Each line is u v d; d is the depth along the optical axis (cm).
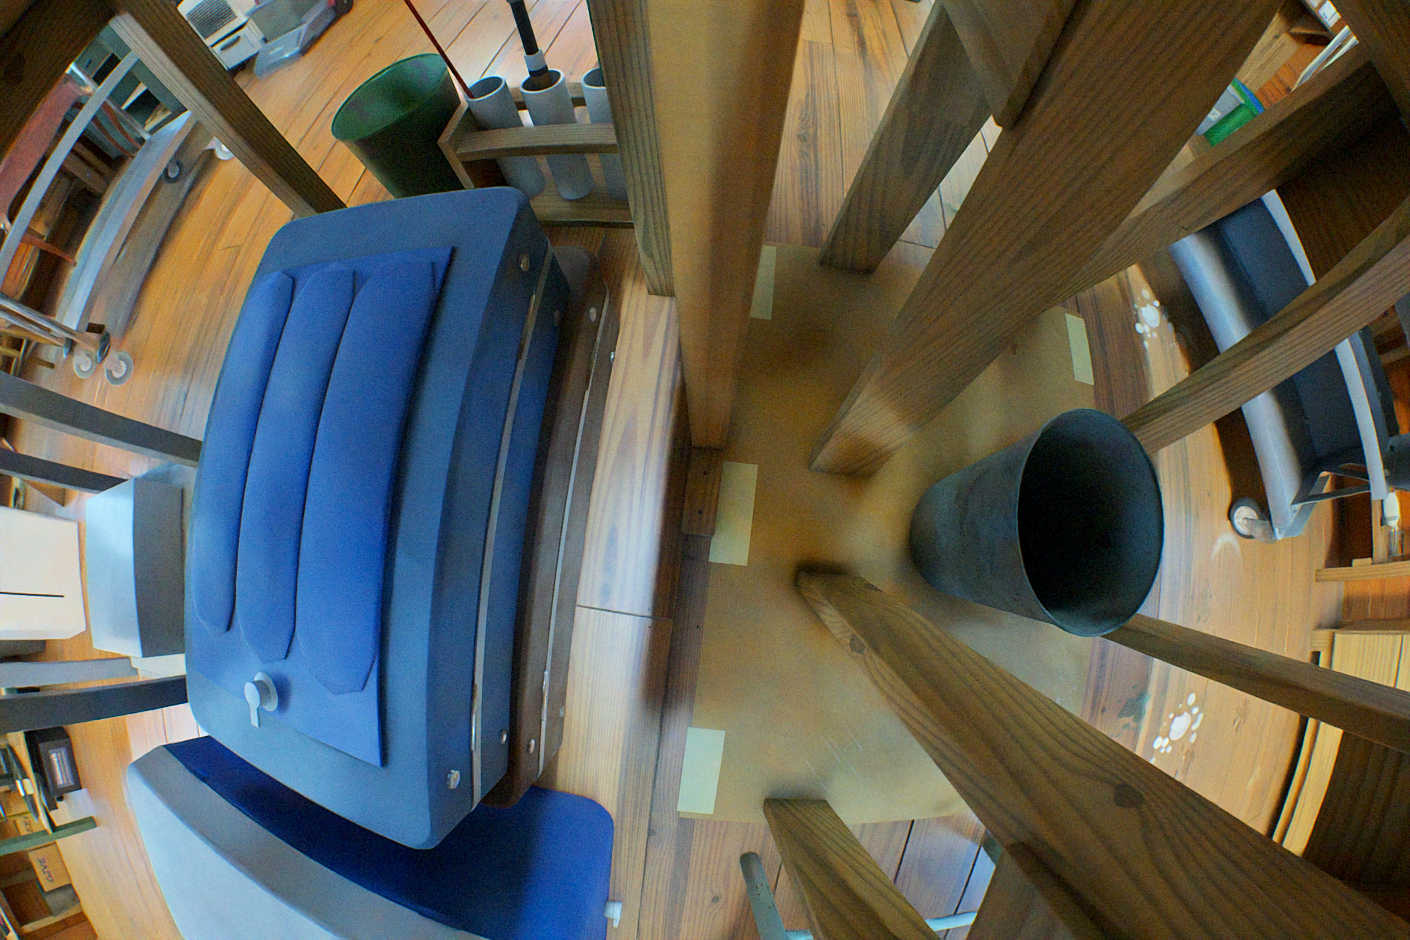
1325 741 33.8
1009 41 12.8
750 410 62.6
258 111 28.2
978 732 17.3
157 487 39.8
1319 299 13.2
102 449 62.0
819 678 56.1
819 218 68.7
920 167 39.5
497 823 41.0
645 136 36.2
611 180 62.9
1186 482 60.8
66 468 31.2
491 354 32.0
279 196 39.3
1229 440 62.5
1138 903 5.2
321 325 30.0
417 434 29.2
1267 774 45.7
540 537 43.0
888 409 42.3
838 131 73.0
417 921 21.7
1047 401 63.1
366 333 29.7
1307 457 49.1
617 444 61.9
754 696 55.7
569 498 50.7
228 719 24.4
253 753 24.0
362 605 26.2
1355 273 9.2
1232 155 18.5
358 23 91.1
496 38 81.6
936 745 18.3
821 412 62.5
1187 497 60.3
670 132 12.1
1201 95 8.6
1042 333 65.4
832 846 38.1
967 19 15.9
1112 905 5.7
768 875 50.5
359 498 27.4
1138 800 9.7
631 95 31.4
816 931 23.8
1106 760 13.0
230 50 78.4
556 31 81.1
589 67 77.3
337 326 30.1
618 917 43.5
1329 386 41.9
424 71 49.7
